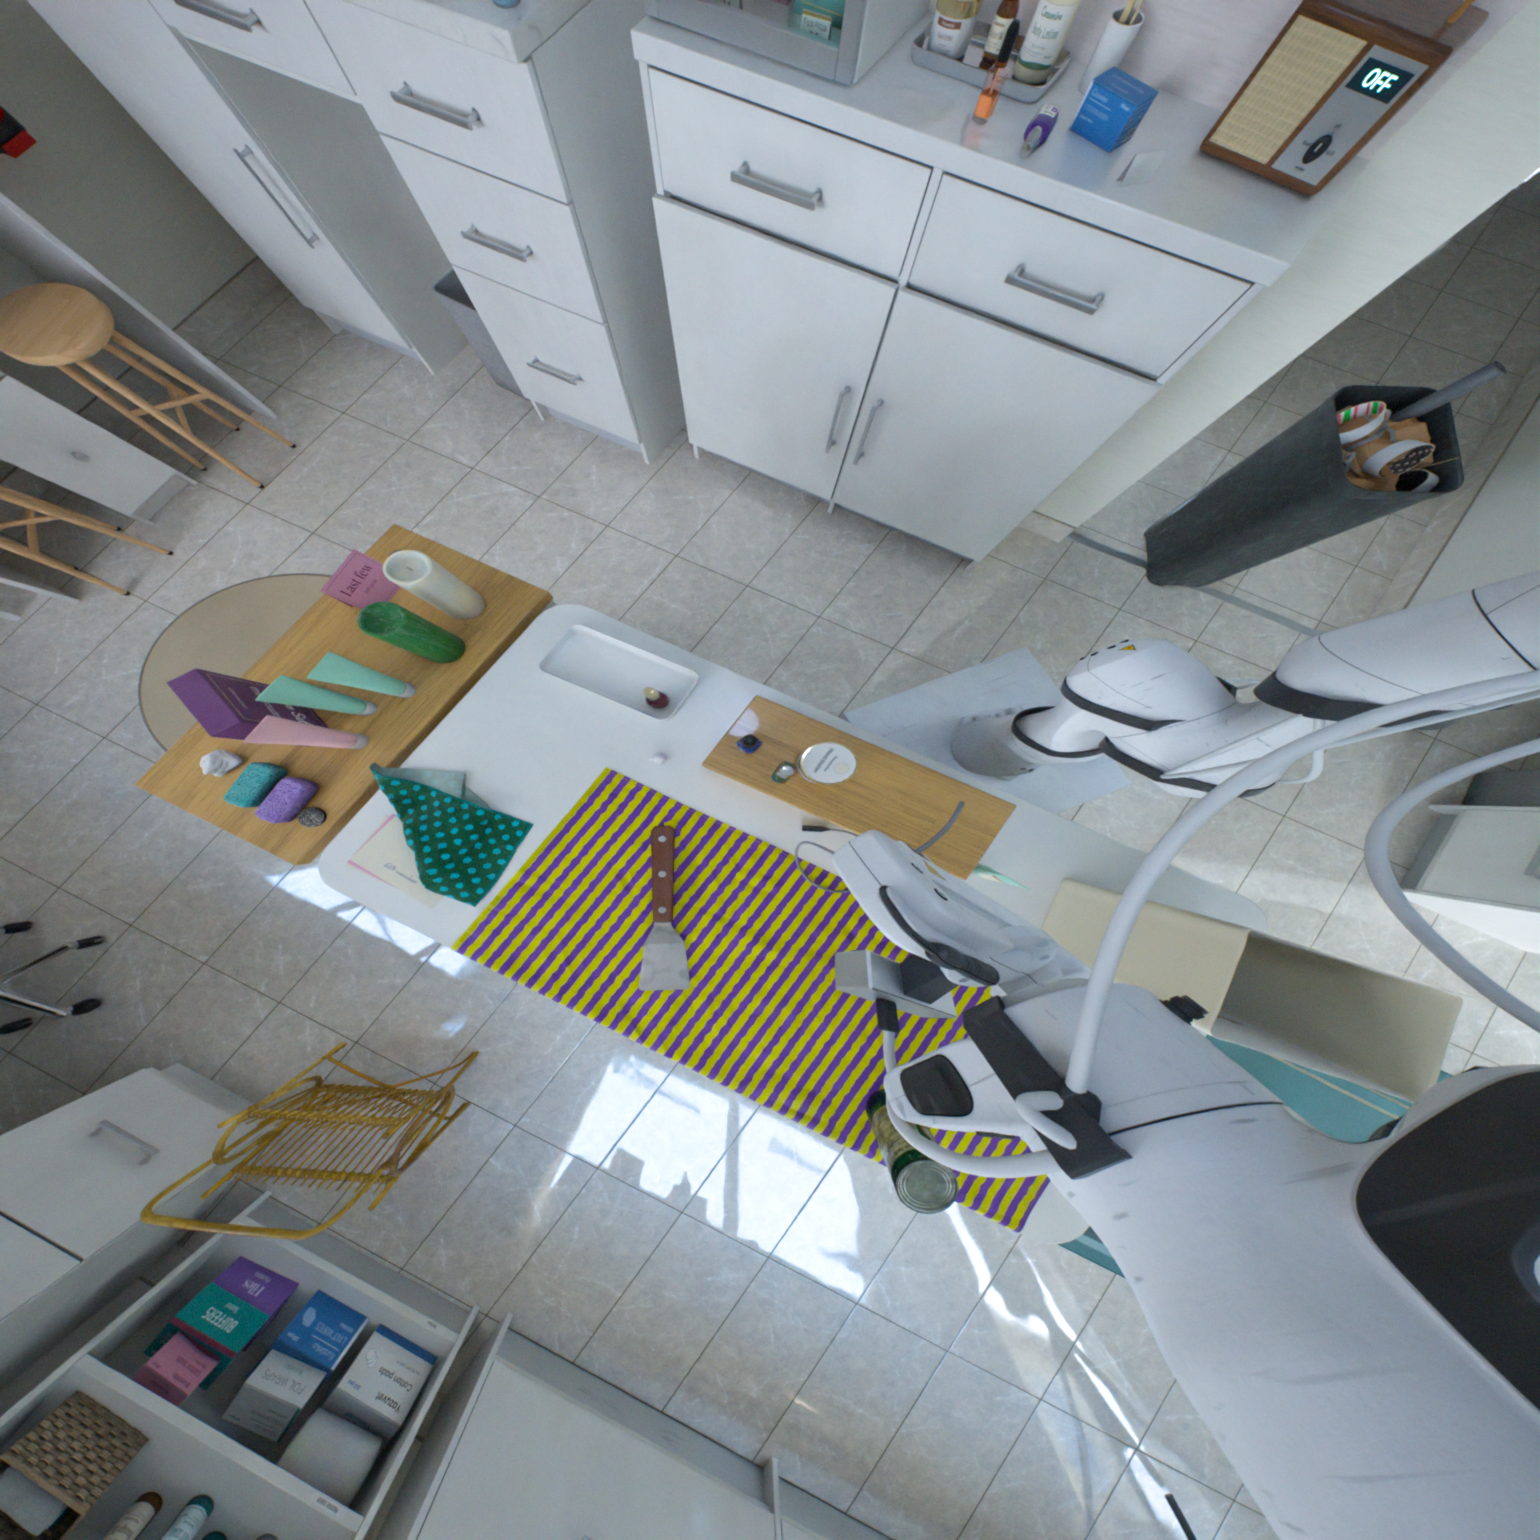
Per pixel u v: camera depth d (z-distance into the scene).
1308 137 0.575
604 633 0.645
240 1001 1.275
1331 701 0.318
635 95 0.804
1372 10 0.498
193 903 1.313
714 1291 1.177
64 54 1.107
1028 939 0.204
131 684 1.405
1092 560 1.465
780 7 0.666
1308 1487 0.081
